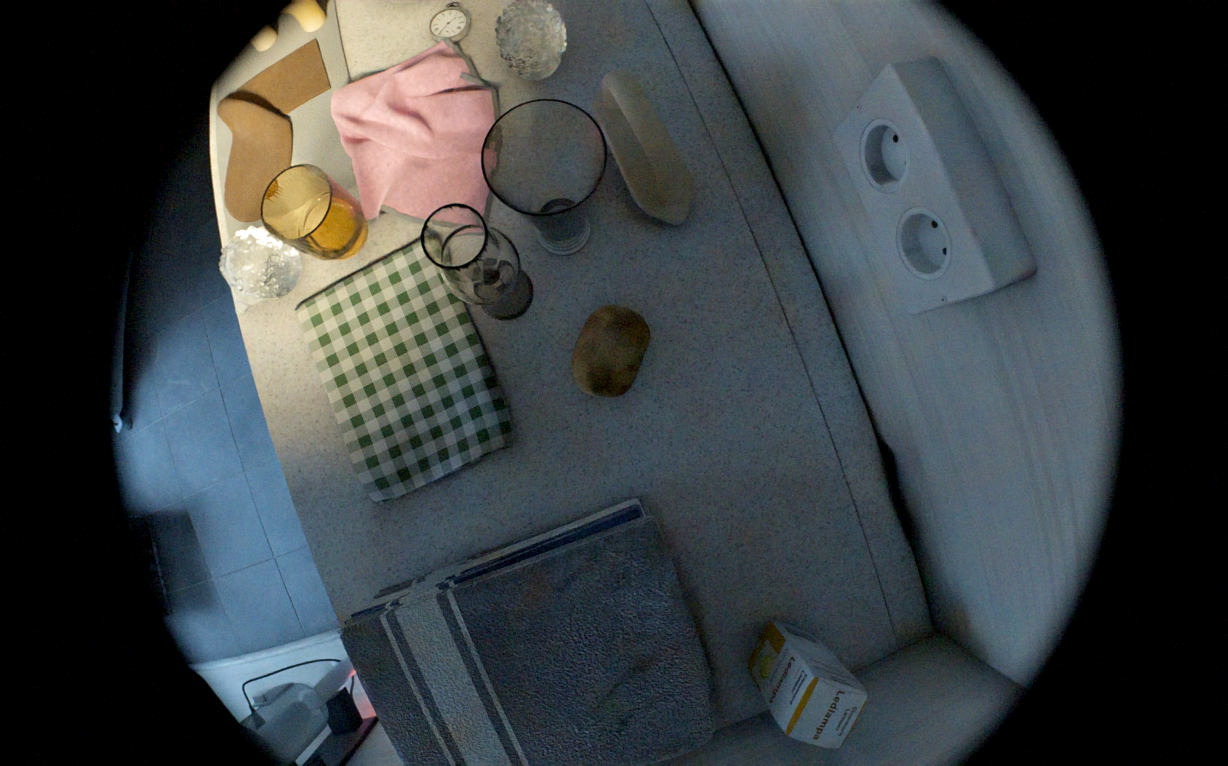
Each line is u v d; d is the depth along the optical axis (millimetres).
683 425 455
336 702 647
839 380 459
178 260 1349
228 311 1346
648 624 355
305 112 456
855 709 338
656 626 355
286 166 451
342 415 438
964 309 290
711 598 449
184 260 1349
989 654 365
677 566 450
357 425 437
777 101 407
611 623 355
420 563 446
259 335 451
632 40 468
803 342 459
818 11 300
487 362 444
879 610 451
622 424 454
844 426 457
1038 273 222
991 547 334
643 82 466
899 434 421
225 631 1309
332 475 448
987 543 338
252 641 1311
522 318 456
